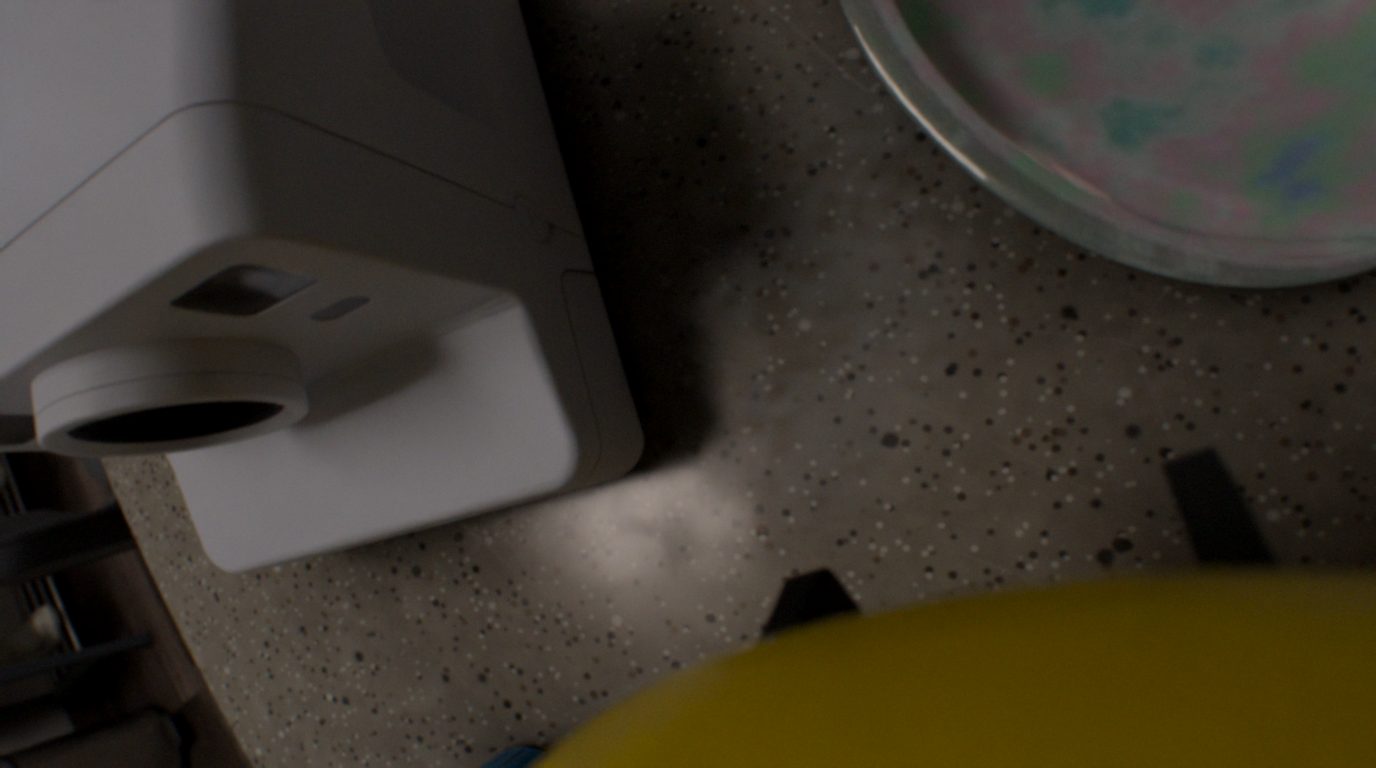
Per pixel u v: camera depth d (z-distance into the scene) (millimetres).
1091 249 104
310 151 86
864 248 141
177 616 213
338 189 89
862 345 140
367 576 183
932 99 110
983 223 133
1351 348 109
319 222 84
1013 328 131
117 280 80
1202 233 107
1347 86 102
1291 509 112
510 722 165
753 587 146
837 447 141
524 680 164
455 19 141
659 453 154
